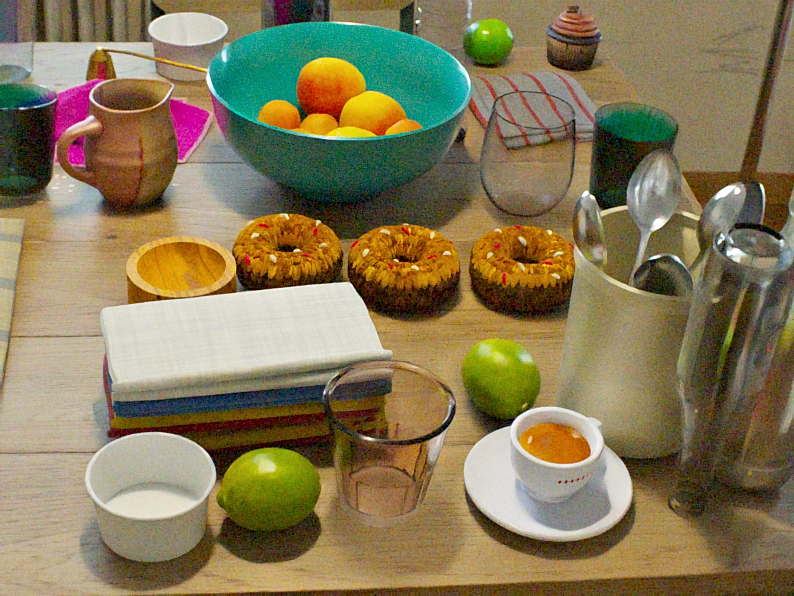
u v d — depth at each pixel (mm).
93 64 1460
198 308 1009
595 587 923
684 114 2739
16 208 1254
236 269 1162
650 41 2636
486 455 998
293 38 1375
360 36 1385
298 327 998
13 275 1130
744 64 2687
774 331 862
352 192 1238
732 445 975
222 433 987
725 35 2645
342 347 982
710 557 941
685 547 948
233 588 890
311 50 1387
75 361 1074
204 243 1151
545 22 2589
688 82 2697
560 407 1048
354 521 949
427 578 909
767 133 2785
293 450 1006
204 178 1319
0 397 1032
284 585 896
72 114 1354
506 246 1185
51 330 1105
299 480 909
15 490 950
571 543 945
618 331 962
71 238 1218
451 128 1242
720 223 981
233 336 984
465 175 1357
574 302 999
